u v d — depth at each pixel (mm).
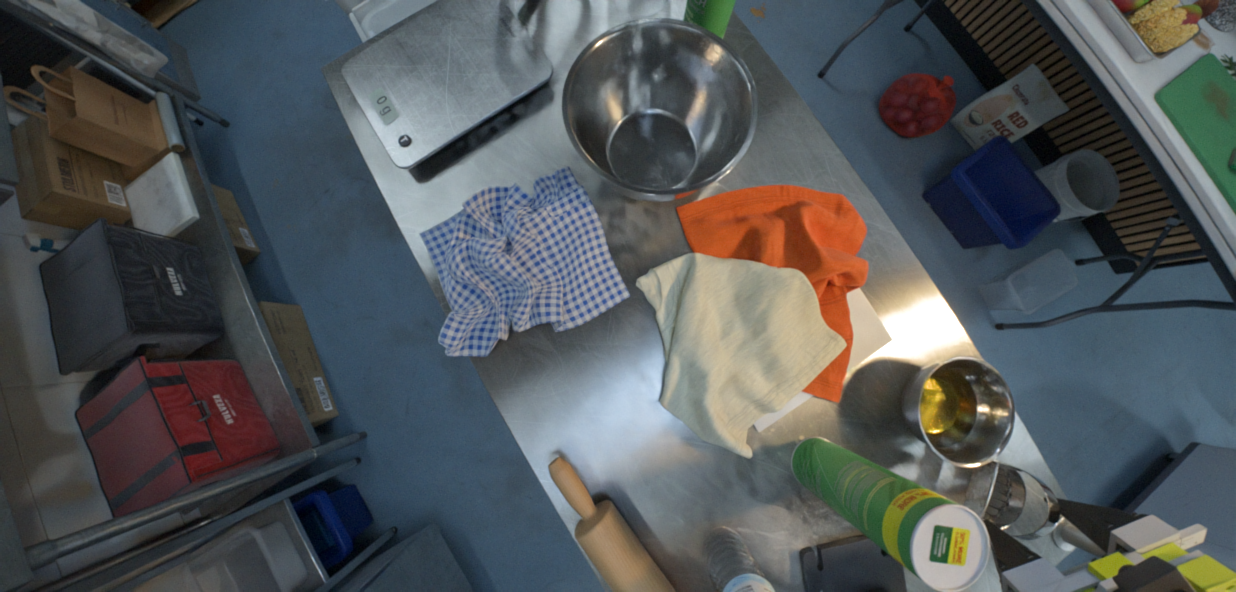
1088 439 1273
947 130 1415
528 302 384
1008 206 1278
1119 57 646
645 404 407
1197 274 1353
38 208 879
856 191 437
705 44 359
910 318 419
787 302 388
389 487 1245
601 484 396
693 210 429
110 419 771
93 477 818
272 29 1460
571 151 441
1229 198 605
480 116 420
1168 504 1084
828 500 325
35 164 884
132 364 784
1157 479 1170
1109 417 1283
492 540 1227
